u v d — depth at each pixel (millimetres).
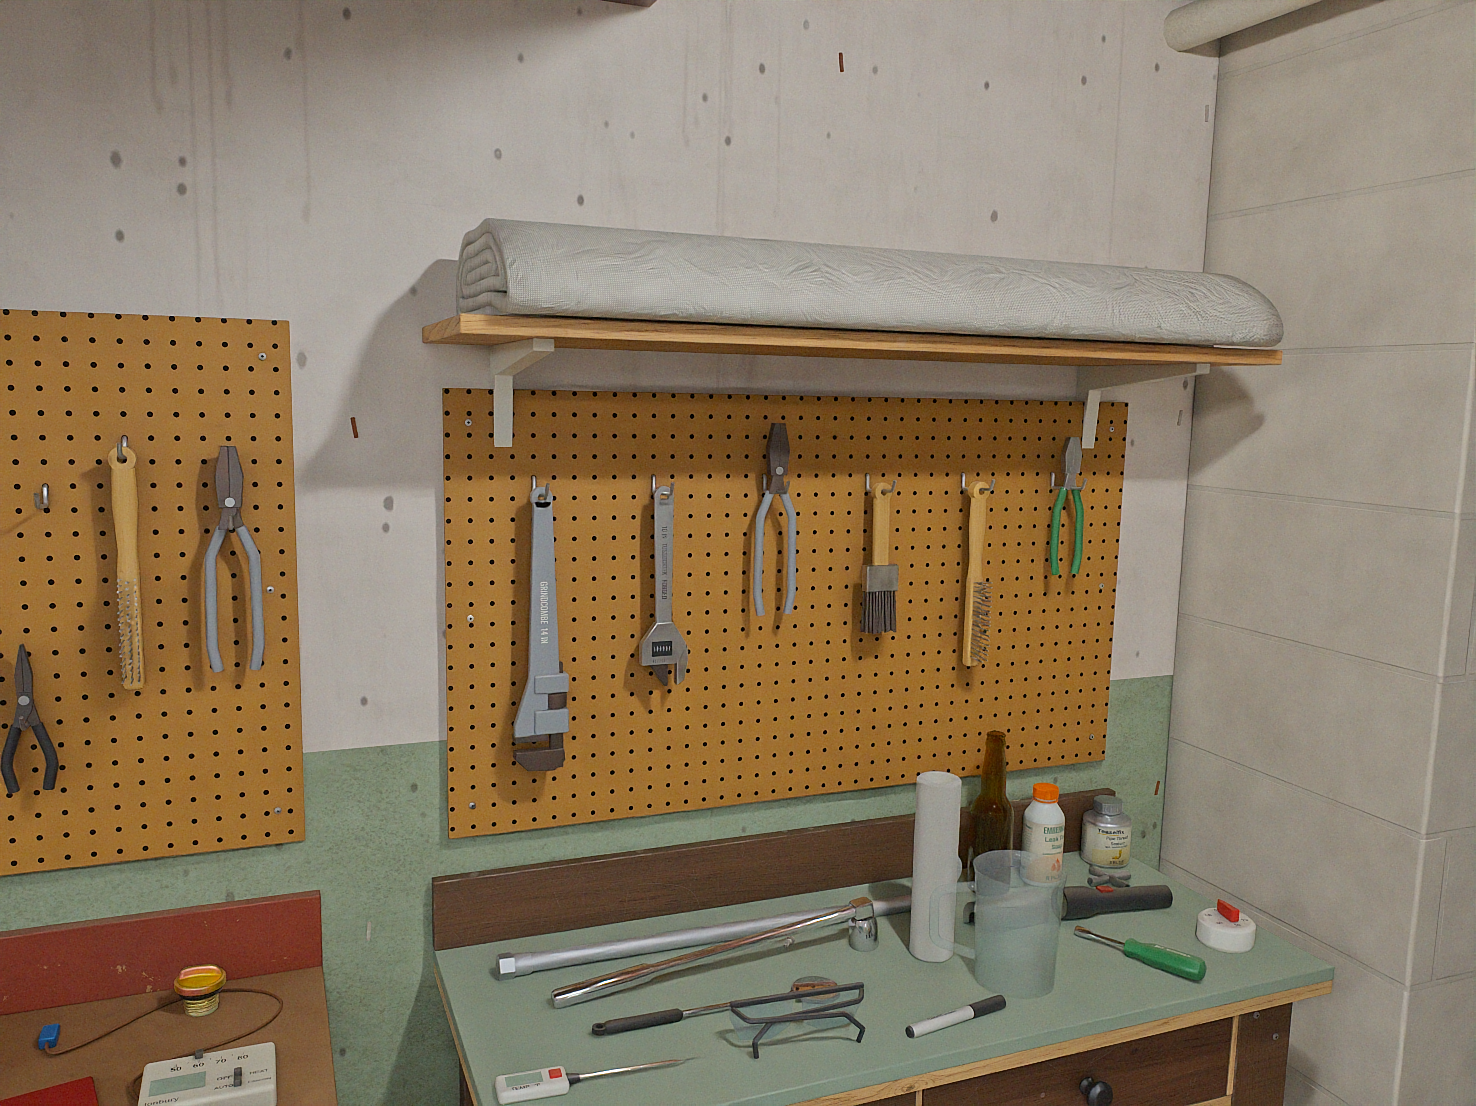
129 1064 1184
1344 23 1527
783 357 1533
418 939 1454
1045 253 1663
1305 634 1616
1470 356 1383
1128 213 1708
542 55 1366
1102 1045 1318
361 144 1306
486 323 1110
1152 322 1362
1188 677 1824
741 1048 1236
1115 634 1805
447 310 1365
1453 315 1401
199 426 1263
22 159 1188
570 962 1394
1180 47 1687
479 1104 1145
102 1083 1151
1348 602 1550
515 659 1430
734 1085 1170
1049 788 1659
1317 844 1609
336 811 1395
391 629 1390
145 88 1220
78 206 1212
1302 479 1612
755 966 1415
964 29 1567
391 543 1377
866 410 1565
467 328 1104
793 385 1544
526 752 1393
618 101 1407
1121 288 1374
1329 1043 1601
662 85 1424
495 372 1361
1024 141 1626
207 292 1268
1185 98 1718
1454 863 1489
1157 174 1718
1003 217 1629
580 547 1441
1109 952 1470
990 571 1675
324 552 1350
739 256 1202
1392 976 1507
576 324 1143
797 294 1192
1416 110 1437
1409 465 1461
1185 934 1524
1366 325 1511
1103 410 1711
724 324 1283
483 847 1470
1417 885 1471
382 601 1382
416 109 1323
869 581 1539
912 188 1570
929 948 1429
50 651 1238
